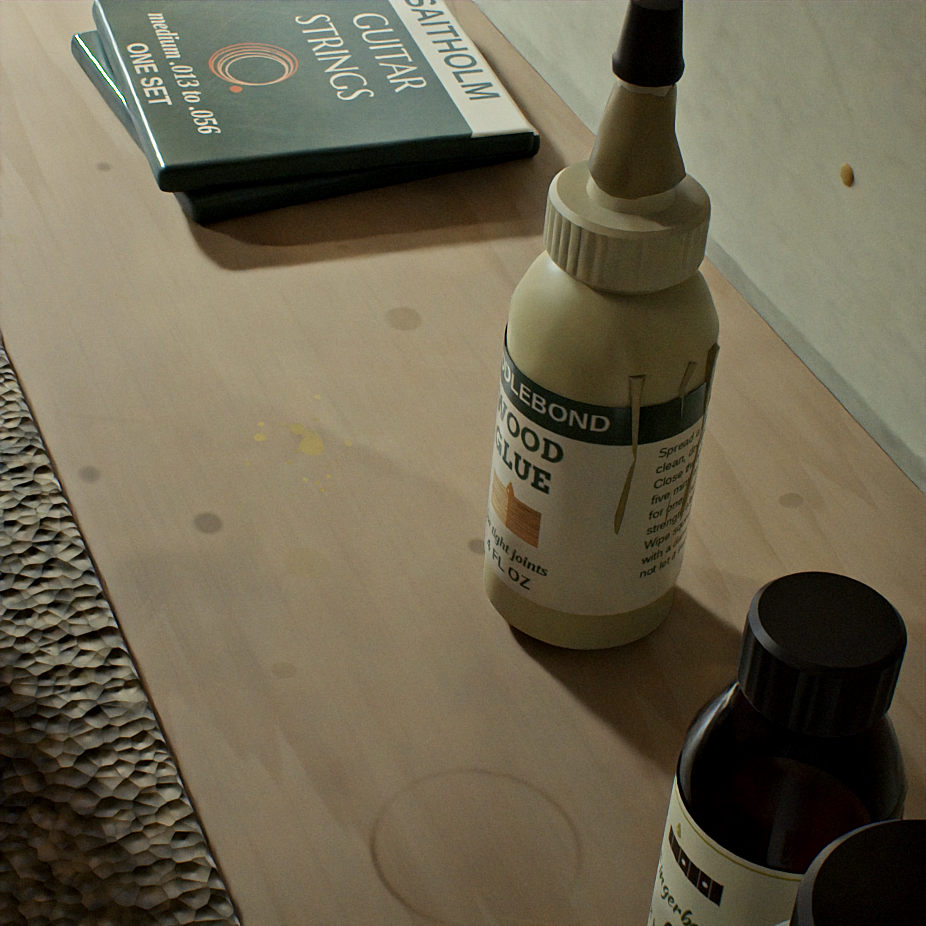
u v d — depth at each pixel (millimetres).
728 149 588
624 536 427
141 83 610
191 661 443
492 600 455
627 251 392
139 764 410
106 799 402
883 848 214
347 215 590
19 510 470
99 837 394
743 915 336
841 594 324
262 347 537
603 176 392
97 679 428
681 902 346
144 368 527
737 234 592
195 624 452
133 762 410
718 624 459
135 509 483
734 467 504
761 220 578
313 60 625
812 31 535
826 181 542
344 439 507
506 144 597
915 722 437
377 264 570
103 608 445
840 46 525
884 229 521
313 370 529
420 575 468
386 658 446
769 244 576
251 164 578
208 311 549
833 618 320
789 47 547
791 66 548
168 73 615
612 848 406
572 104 679
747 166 579
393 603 460
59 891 384
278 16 648
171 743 424
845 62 524
